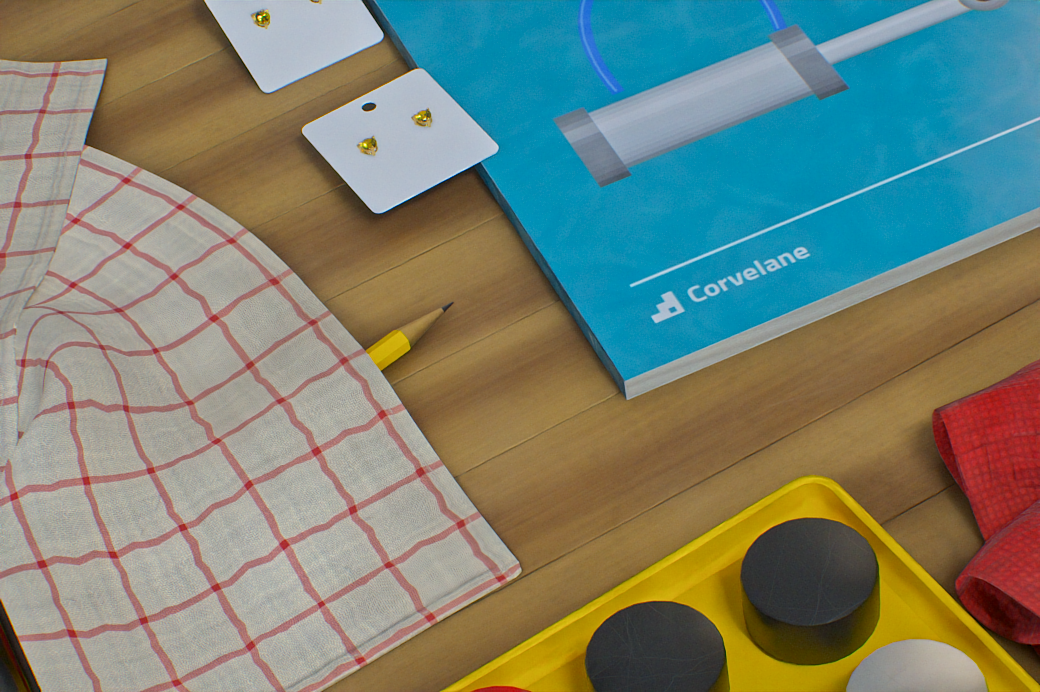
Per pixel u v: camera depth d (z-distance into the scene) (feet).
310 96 3.220
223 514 2.765
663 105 3.092
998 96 3.038
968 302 2.874
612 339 2.859
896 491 2.715
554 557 2.711
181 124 3.214
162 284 3.007
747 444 2.779
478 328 2.933
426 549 2.731
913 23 3.137
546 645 2.599
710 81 3.110
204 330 2.961
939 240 2.899
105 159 3.161
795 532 2.596
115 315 2.966
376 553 2.735
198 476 2.800
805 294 2.869
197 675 2.657
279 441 2.819
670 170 3.019
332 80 3.234
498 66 3.170
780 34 3.150
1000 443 2.662
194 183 3.142
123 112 3.242
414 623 2.670
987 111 3.024
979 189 2.943
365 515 2.768
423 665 2.640
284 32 3.270
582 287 2.915
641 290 2.902
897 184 2.963
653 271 2.918
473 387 2.877
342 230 3.060
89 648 2.650
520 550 2.722
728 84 3.103
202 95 3.245
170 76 3.276
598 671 2.514
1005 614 2.581
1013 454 2.663
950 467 2.718
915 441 2.755
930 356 2.830
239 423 2.851
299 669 2.649
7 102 3.249
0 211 3.116
